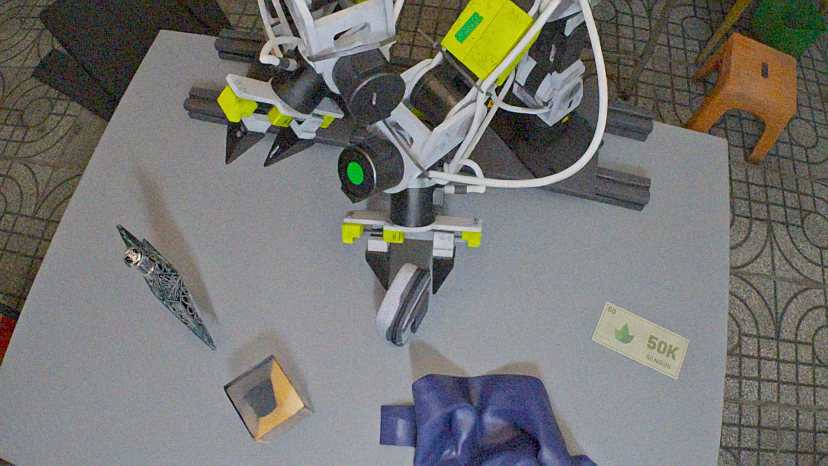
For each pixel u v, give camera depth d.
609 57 1.921
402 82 0.498
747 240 1.648
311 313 0.787
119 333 0.771
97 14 1.991
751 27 1.991
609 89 1.864
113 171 0.876
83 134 1.788
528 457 0.621
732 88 1.555
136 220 0.842
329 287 0.802
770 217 1.680
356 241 0.830
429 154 0.558
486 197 0.860
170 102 0.930
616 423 0.728
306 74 0.533
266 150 0.891
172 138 0.900
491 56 0.528
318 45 0.469
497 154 0.836
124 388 0.740
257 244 0.827
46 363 0.750
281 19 0.626
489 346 0.770
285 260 0.818
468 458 0.666
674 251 0.827
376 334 0.776
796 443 1.400
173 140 0.899
